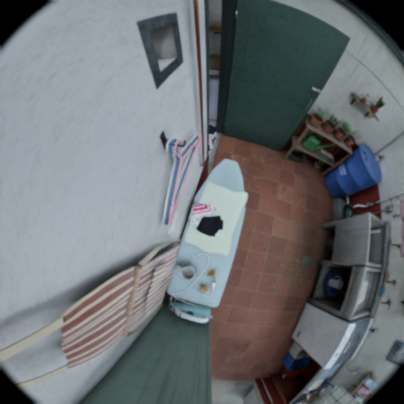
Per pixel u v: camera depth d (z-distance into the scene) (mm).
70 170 130
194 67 344
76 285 162
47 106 66
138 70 160
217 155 2061
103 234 227
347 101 780
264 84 1084
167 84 262
